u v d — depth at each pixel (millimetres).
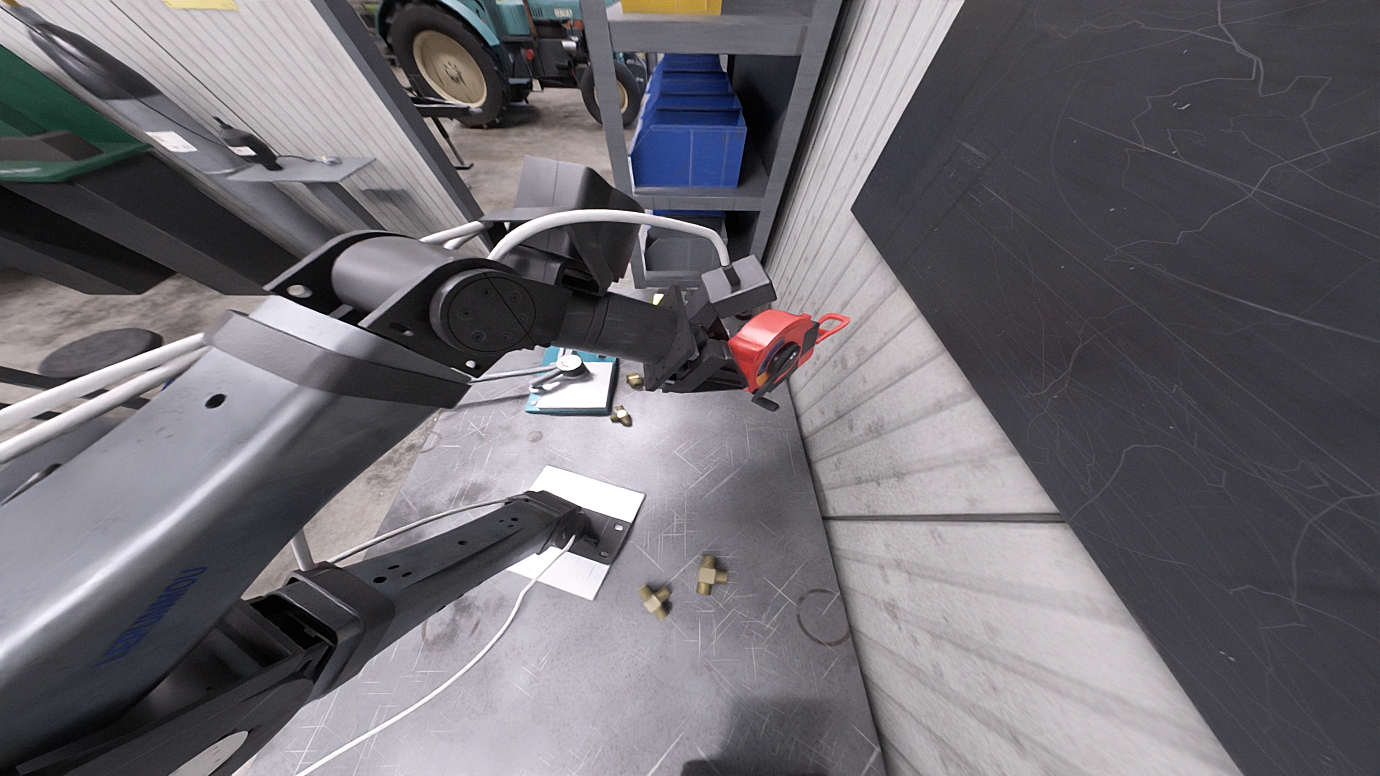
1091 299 176
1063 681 199
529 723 355
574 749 344
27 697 76
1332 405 111
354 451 114
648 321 220
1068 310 187
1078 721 192
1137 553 158
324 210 1935
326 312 127
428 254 116
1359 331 107
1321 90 113
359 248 117
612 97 512
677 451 557
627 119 4139
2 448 89
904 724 340
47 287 2079
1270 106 123
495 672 380
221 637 137
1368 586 105
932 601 302
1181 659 144
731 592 432
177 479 88
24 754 80
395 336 109
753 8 605
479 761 338
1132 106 160
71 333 1830
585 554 442
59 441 1226
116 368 99
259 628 137
